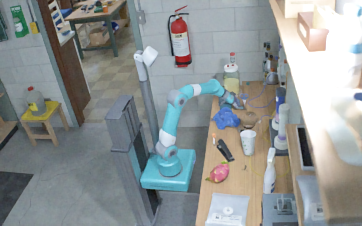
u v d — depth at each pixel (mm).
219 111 1877
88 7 5046
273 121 1532
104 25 5616
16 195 2739
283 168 1491
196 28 2718
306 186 825
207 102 3128
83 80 3883
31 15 2837
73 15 4910
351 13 554
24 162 3143
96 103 3965
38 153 3246
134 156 1756
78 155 3149
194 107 3184
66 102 3373
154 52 1623
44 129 3585
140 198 1877
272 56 2335
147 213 1962
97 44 5146
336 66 618
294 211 1172
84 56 5338
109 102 3946
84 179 2849
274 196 1263
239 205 1332
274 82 2244
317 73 697
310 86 655
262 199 1276
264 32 2646
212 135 1651
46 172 2980
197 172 2767
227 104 1939
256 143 1667
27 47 3067
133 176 1773
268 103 1959
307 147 978
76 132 3490
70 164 3045
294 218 1158
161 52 2896
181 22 2569
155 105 3240
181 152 1977
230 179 1480
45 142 3398
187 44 2666
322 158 478
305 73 703
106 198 2628
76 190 2740
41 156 3198
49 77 3238
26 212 2562
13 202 2668
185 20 2692
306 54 782
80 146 3269
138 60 1652
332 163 466
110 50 5399
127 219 2421
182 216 2094
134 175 1767
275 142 1411
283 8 1026
